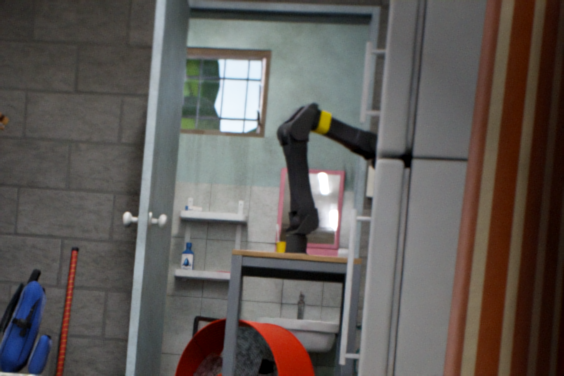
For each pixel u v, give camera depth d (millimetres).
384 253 2454
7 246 5525
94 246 5475
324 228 6771
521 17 1452
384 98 2464
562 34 1517
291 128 3852
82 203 5486
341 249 6773
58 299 5490
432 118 2448
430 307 2439
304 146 3884
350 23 5487
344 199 6778
